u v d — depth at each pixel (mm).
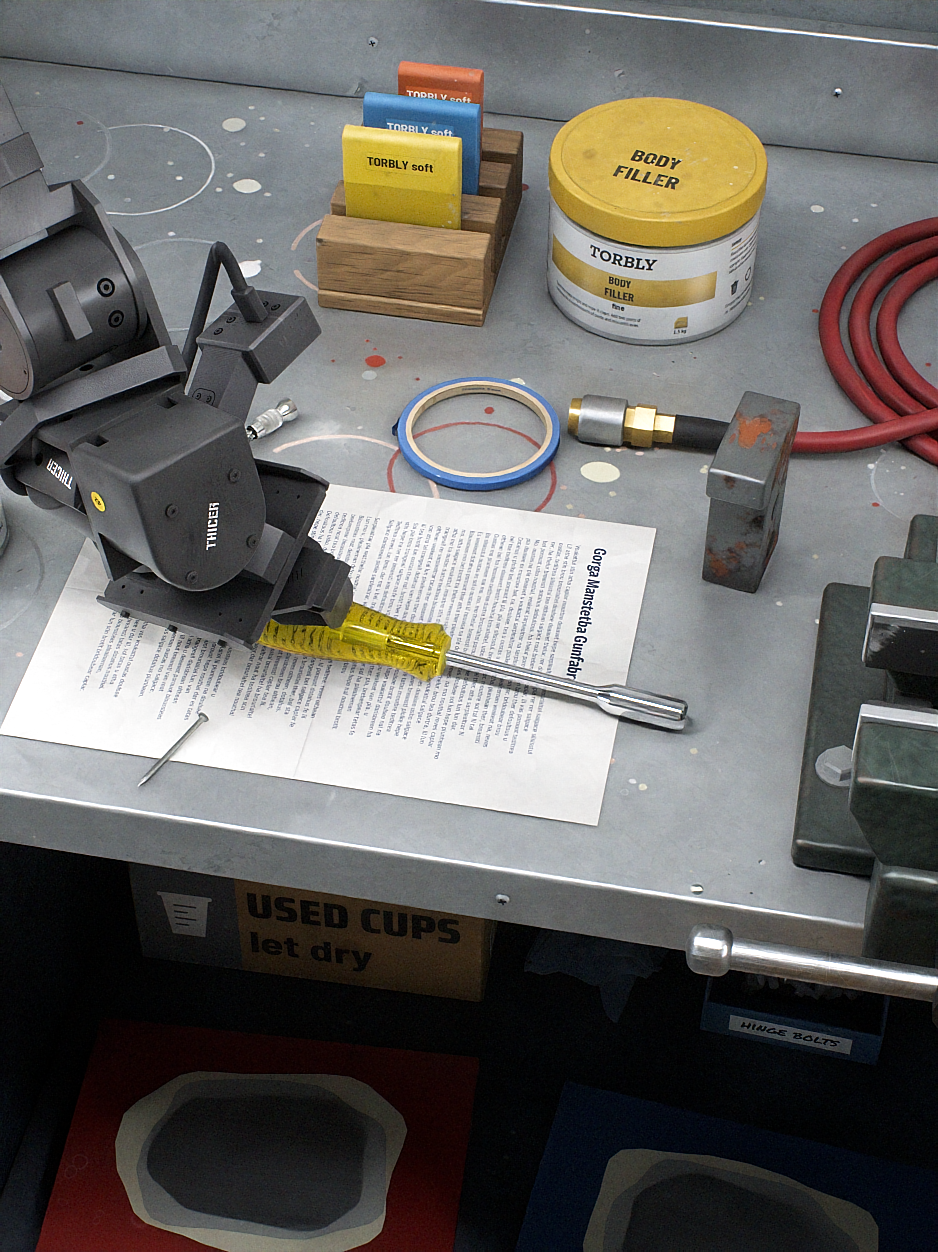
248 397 1107
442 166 1324
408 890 1106
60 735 1138
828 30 1442
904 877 970
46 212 1005
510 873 1083
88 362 1073
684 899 1072
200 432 998
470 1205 1723
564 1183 1721
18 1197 1726
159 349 1030
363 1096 1773
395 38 1500
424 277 1351
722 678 1169
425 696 1158
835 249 1424
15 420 1031
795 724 1147
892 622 1003
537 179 1475
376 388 1328
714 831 1099
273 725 1144
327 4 1492
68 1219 1698
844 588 1189
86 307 1005
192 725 1138
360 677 1167
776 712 1153
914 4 1445
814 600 1209
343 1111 1763
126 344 1048
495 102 1519
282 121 1520
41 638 1185
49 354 1000
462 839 1095
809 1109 1783
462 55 1499
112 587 1154
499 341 1359
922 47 1432
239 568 1027
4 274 997
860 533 1245
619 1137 1749
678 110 1369
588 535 1241
